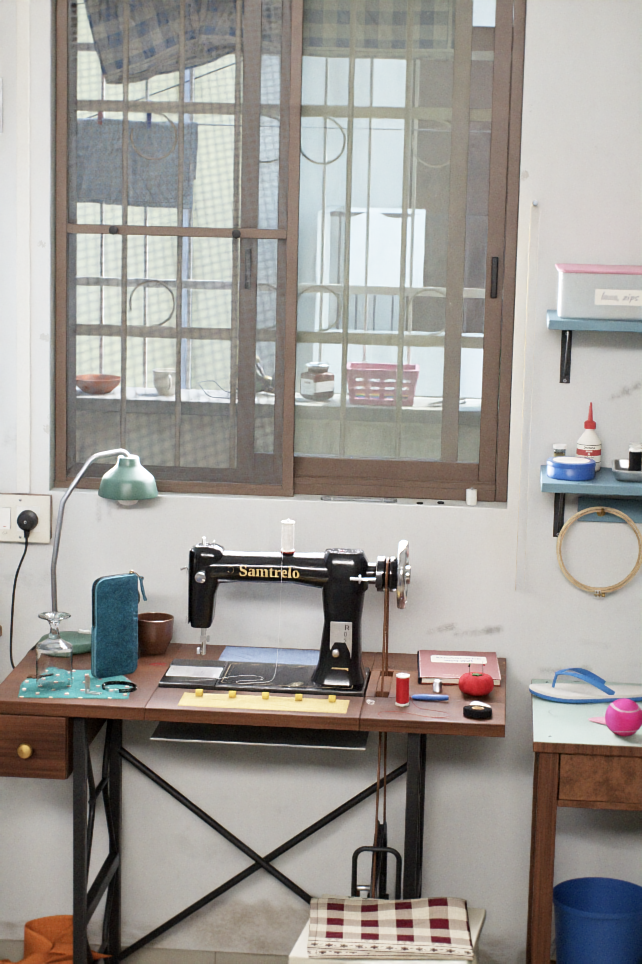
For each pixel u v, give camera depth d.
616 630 4.179
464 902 3.672
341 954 3.489
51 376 4.211
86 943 3.939
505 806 4.261
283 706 3.812
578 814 4.251
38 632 4.283
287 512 4.196
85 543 4.242
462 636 4.208
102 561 4.246
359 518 4.185
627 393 4.097
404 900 3.701
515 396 4.117
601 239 4.051
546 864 3.831
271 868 4.218
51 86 4.109
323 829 4.302
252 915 4.347
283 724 3.770
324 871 4.318
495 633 4.202
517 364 4.106
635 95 3.999
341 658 3.935
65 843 4.356
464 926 3.609
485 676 3.908
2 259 4.158
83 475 4.127
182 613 4.250
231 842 4.216
